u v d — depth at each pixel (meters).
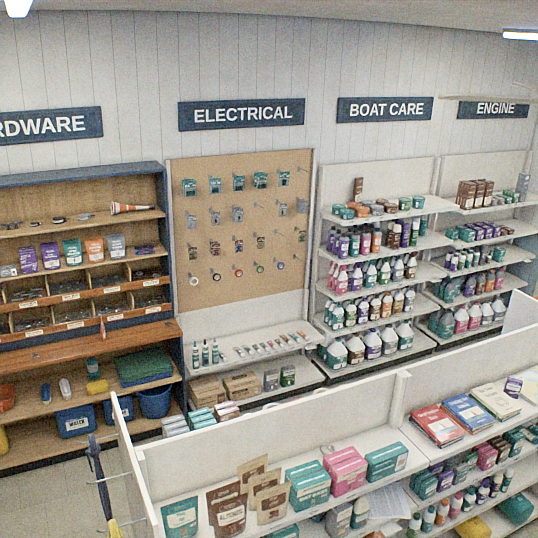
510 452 2.529
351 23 3.458
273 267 3.993
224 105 3.290
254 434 1.993
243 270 3.880
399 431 2.306
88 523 2.984
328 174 3.865
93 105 2.955
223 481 2.021
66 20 2.701
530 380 2.633
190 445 1.867
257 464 1.917
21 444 3.397
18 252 3.094
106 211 3.217
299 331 4.134
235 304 3.980
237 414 2.239
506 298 5.410
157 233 3.460
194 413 2.199
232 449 1.973
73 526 2.958
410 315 4.420
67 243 3.059
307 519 2.199
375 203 3.992
